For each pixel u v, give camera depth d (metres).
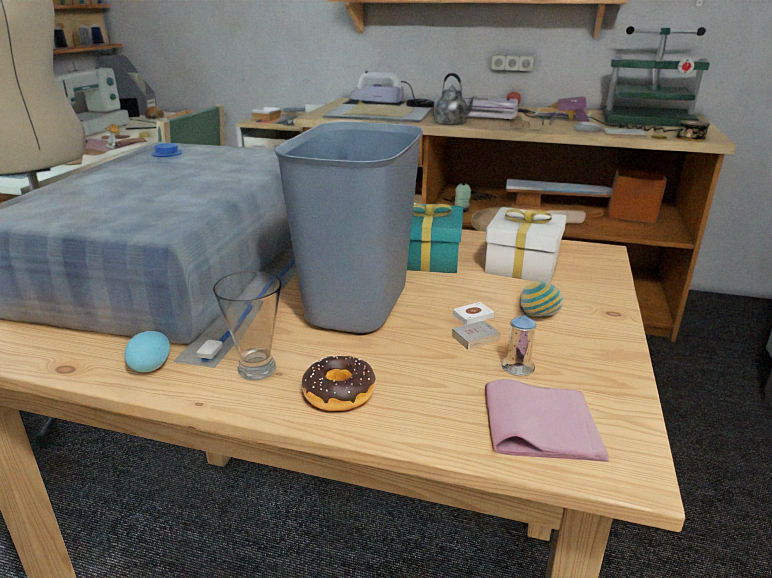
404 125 1.037
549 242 1.110
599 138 2.252
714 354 2.478
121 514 1.709
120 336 0.970
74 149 1.810
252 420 0.780
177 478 1.836
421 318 1.026
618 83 2.709
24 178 2.180
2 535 1.642
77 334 0.975
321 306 0.954
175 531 1.655
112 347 0.940
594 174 2.893
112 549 1.601
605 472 0.697
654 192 2.548
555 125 2.444
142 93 3.260
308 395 0.790
